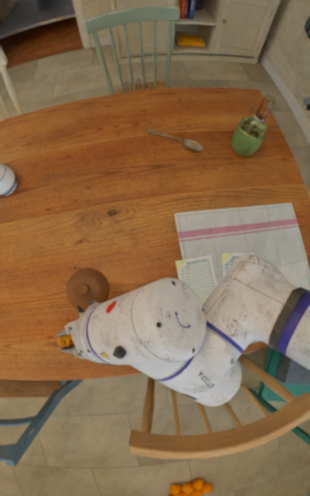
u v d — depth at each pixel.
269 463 1.014
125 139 0.624
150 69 1.706
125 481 0.993
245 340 0.307
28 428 0.488
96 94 1.621
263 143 0.633
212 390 0.296
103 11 1.442
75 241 0.553
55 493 0.941
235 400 1.132
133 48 1.571
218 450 0.339
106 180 0.592
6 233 0.556
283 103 1.653
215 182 0.595
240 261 0.360
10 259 0.540
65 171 0.599
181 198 0.583
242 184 0.596
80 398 1.126
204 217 0.571
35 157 0.611
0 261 0.538
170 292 0.249
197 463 1.031
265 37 1.465
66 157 0.610
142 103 0.661
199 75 1.697
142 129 0.634
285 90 1.616
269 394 1.005
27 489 0.932
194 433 1.084
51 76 1.697
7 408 1.084
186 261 0.539
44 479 0.967
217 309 0.324
